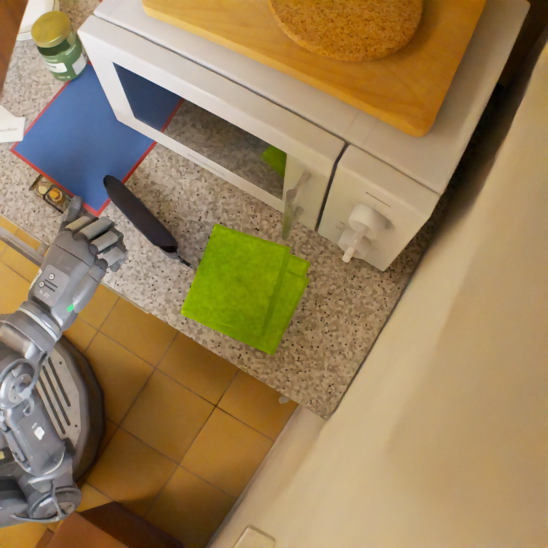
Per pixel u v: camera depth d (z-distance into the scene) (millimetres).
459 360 366
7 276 1823
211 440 1699
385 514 313
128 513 1588
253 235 908
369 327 873
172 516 1643
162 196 925
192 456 1688
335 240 873
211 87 672
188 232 911
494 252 437
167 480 1670
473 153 976
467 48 682
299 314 879
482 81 670
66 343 1636
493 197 566
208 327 876
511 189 495
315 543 427
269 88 668
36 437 724
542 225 339
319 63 653
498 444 224
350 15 654
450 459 270
